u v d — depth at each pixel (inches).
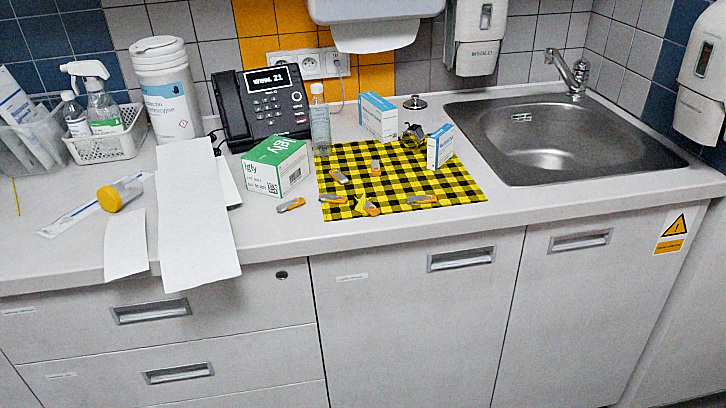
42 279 29.41
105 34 42.97
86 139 39.89
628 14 44.24
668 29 39.61
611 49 47.49
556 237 36.10
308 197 35.46
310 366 39.75
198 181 36.47
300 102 43.53
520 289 38.85
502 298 39.08
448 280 36.77
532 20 49.25
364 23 44.05
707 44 32.41
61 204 36.11
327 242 31.65
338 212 33.59
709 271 40.95
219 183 36.25
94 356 34.97
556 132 50.16
